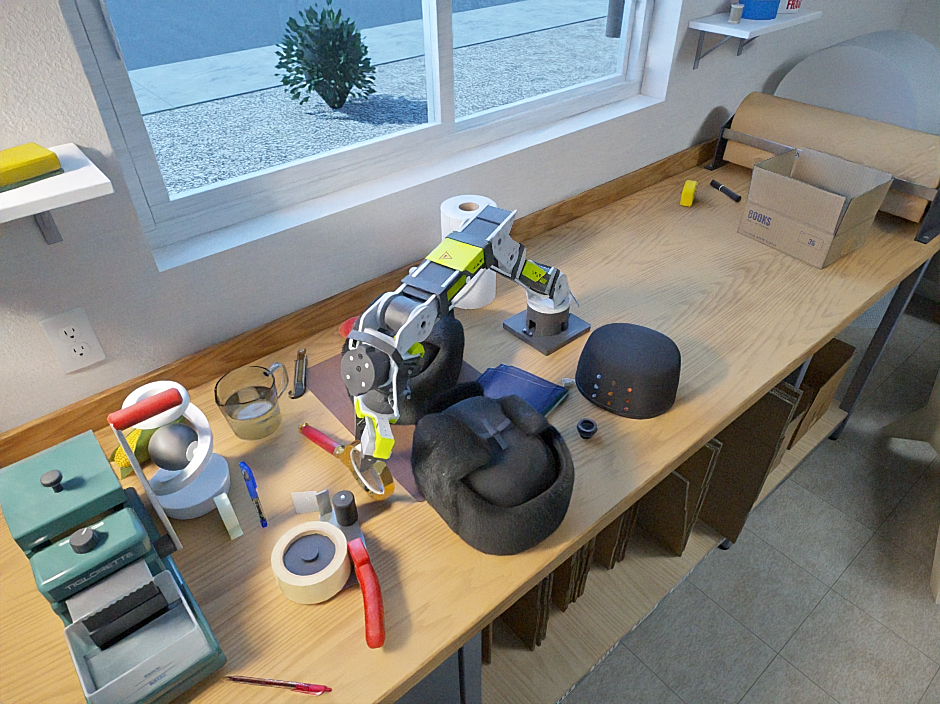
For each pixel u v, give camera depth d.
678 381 1.189
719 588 1.894
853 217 1.547
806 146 1.857
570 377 1.284
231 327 1.290
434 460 0.948
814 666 1.712
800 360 1.347
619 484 1.067
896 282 1.595
